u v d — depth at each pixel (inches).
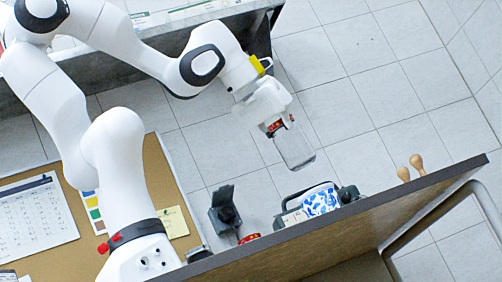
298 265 80.36
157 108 99.27
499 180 106.59
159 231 68.51
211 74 77.52
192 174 96.80
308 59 107.33
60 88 70.37
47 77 70.23
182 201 94.41
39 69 70.22
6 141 93.06
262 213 96.84
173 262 67.18
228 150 99.19
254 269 71.98
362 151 103.52
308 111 104.07
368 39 110.97
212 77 77.85
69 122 71.21
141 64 80.25
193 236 92.98
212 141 99.18
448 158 106.13
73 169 72.05
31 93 70.12
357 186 101.30
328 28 110.15
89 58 91.88
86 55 88.57
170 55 99.81
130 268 65.07
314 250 76.42
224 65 78.50
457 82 111.54
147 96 99.62
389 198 70.13
